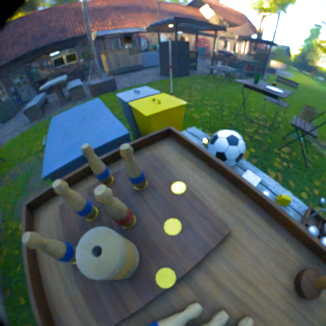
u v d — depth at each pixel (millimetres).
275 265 203
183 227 234
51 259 176
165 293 175
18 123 2499
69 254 153
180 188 288
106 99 2756
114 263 126
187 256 202
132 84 3750
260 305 160
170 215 248
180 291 179
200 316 153
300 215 624
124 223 204
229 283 188
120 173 308
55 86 2508
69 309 128
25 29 2585
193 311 145
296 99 3839
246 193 300
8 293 377
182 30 4090
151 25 3281
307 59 23438
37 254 173
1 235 659
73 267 166
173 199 270
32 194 1038
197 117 2090
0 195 947
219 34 10245
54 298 132
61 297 137
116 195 268
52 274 158
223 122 2045
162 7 7380
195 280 191
